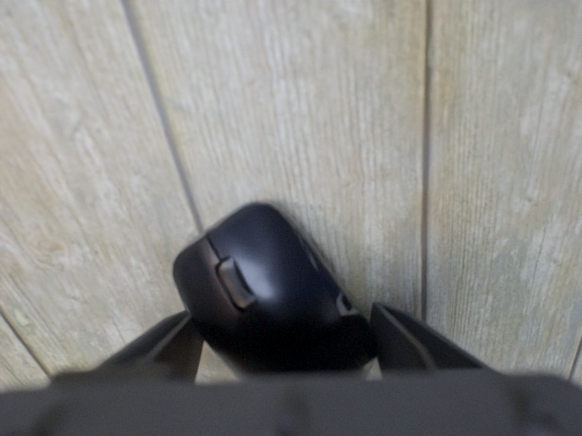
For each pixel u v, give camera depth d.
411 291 0.123
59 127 0.086
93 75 0.082
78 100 0.084
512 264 0.122
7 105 0.083
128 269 0.107
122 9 0.077
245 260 0.084
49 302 0.110
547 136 0.101
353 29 0.083
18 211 0.095
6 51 0.078
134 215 0.099
